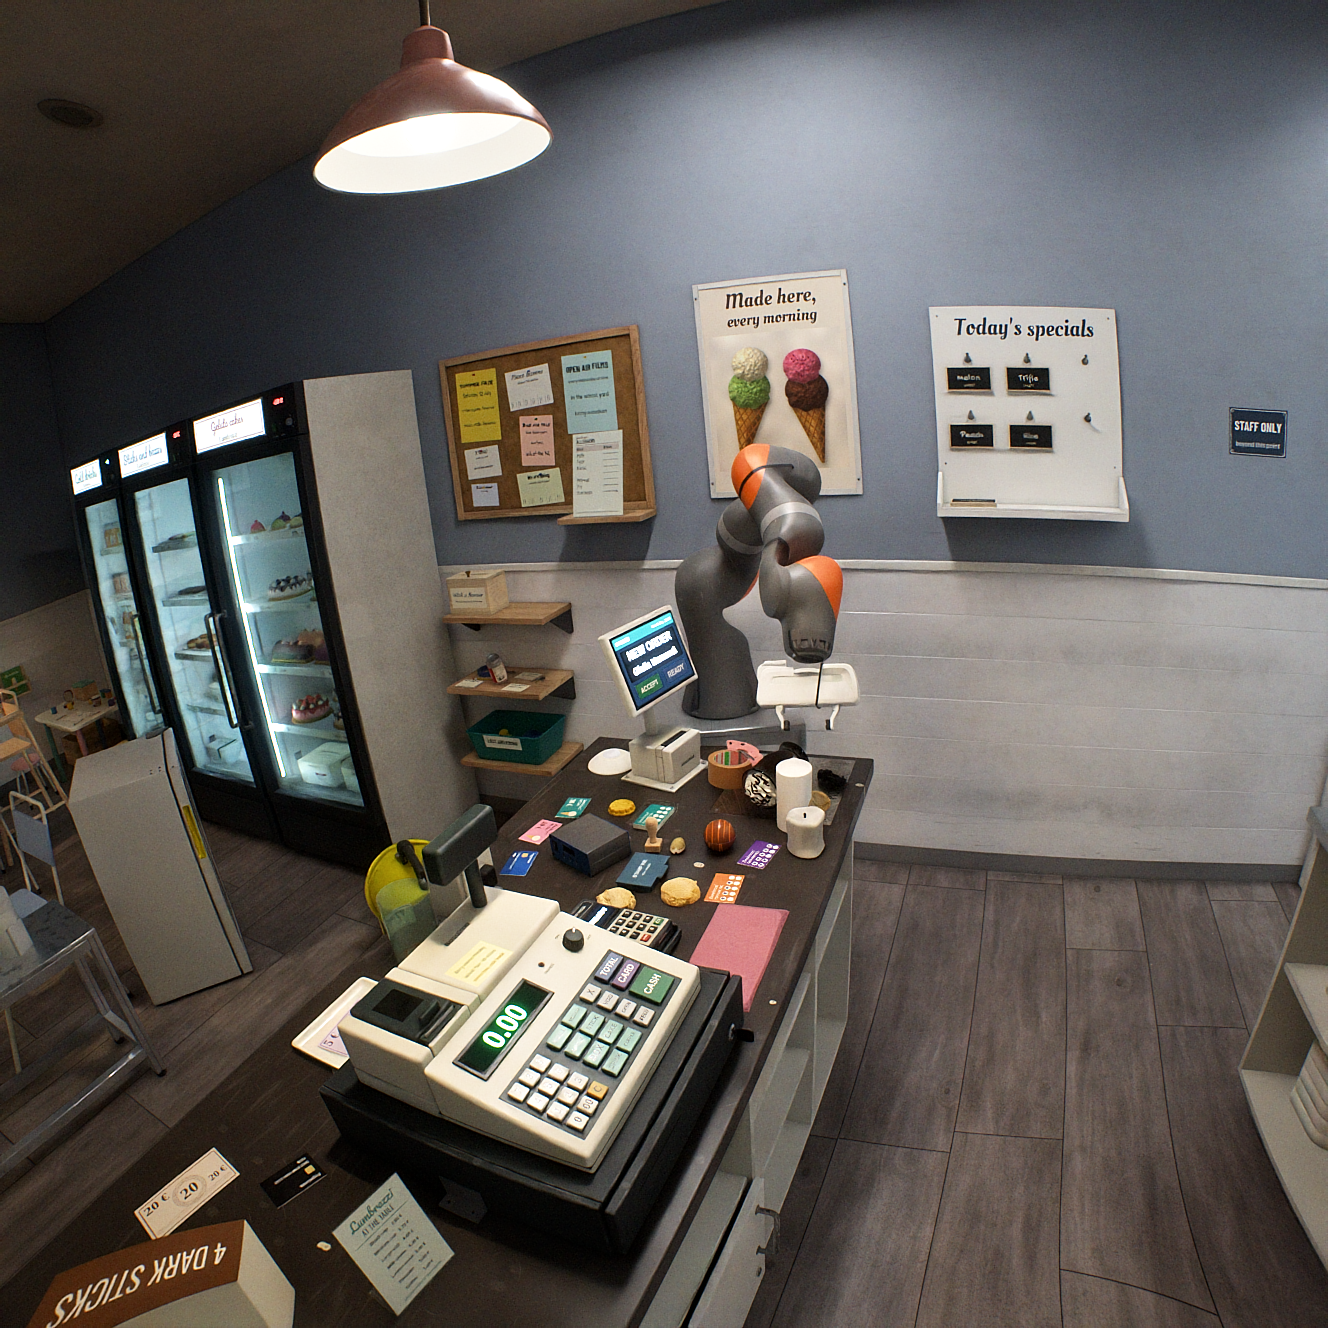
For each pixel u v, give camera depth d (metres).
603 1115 0.762
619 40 2.289
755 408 2.607
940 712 2.697
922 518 2.513
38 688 4.510
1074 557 2.342
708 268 2.504
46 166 2.313
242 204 3.181
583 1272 0.690
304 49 1.982
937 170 2.089
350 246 3.019
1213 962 2.045
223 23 1.755
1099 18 1.716
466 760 3.299
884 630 2.686
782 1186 1.543
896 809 2.885
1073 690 2.472
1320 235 1.683
